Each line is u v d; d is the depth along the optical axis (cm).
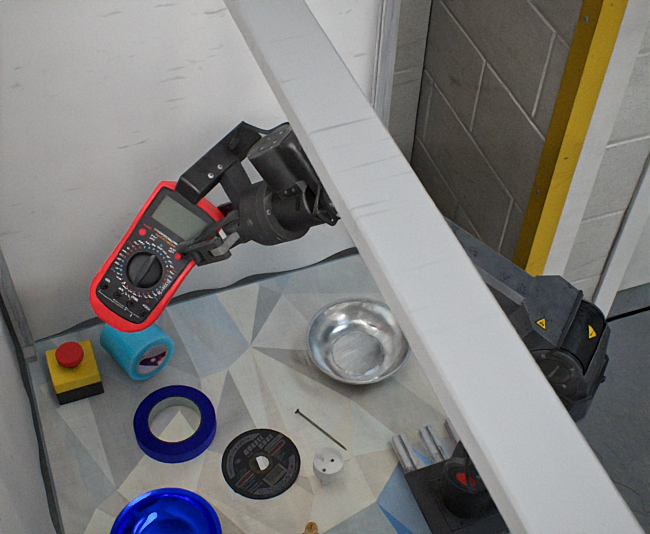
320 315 146.5
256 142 108.4
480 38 207.3
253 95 129.5
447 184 246.3
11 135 119.0
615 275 226.2
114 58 116.2
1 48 109.8
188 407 140.9
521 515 30.6
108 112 122.2
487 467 32.2
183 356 147.1
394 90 244.6
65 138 123.3
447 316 35.9
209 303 154.2
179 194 114.5
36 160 123.7
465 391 33.7
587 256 218.2
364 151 41.9
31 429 132.5
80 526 128.2
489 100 210.3
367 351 145.9
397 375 145.7
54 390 142.4
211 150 104.9
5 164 121.8
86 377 137.8
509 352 34.8
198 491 132.0
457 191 240.3
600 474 31.6
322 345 146.3
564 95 178.5
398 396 143.2
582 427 224.2
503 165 211.4
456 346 35.0
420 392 143.8
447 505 127.3
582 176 194.6
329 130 42.8
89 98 120.0
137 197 134.6
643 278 250.8
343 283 157.7
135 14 113.0
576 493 31.1
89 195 132.2
